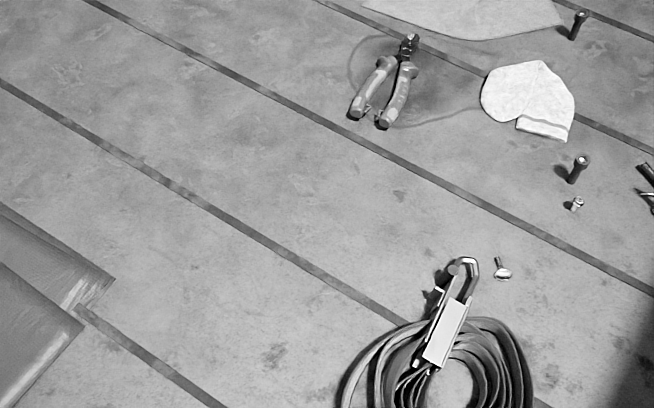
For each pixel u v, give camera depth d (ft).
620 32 3.454
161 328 2.715
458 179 3.035
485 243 2.871
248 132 3.195
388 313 2.718
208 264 2.853
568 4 3.556
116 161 3.130
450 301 2.583
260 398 2.565
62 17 3.607
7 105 3.313
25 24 3.587
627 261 2.812
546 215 2.931
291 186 3.038
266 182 3.052
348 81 3.336
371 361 2.626
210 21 3.565
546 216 2.929
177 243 2.907
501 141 3.133
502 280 2.772
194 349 2.668
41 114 3.280
